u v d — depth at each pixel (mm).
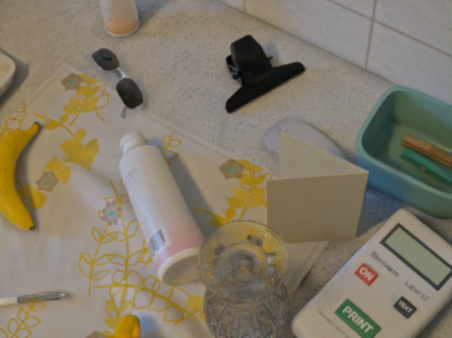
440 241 832
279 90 1022
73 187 944
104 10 1047
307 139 950
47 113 1017
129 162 905
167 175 894
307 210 830
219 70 1045
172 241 829
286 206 819
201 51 1065
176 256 818
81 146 985
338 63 1043
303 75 1034
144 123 1000
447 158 929
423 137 961
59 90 1037
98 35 1091
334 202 819
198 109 1010
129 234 904
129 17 1060
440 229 898
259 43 1069
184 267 839
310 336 799
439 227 899
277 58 1052
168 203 861
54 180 953
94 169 959
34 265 893
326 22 1008
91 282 879
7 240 910
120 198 925
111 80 1044
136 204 879
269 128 988
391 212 913
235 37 1077
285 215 836
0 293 875
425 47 930
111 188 935
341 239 897
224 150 972
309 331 801
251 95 1006
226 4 1111
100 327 848
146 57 1064
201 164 962
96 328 847
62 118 1011
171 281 848
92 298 868
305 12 1018
